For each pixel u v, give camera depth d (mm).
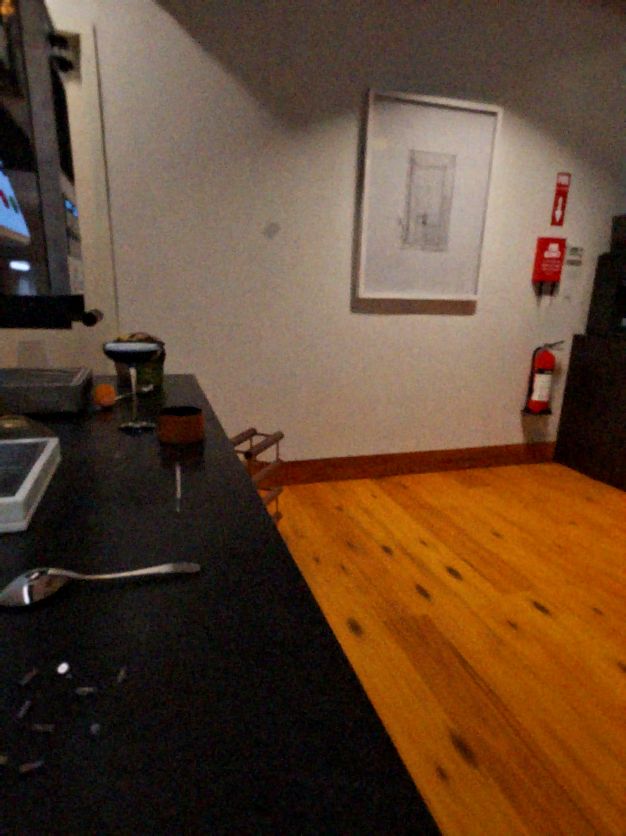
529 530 2550
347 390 3014
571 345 3425
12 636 400
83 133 2376
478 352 3222
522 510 2786
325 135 2610
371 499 2872
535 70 2861
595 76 2979
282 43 2446
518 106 2884
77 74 2314
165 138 2398
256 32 2402
